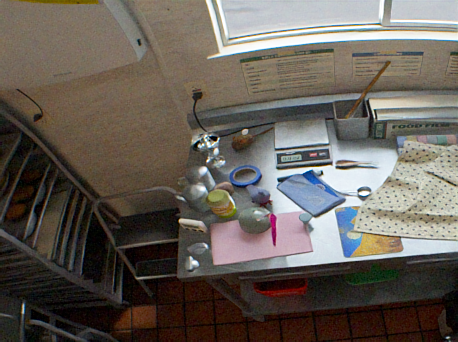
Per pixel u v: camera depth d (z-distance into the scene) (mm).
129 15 730
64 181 1349
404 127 1270
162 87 1090
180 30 832
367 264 1181
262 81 1185
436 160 1266
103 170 1492
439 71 1231
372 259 1144
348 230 1175
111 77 945
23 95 906
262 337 1932
